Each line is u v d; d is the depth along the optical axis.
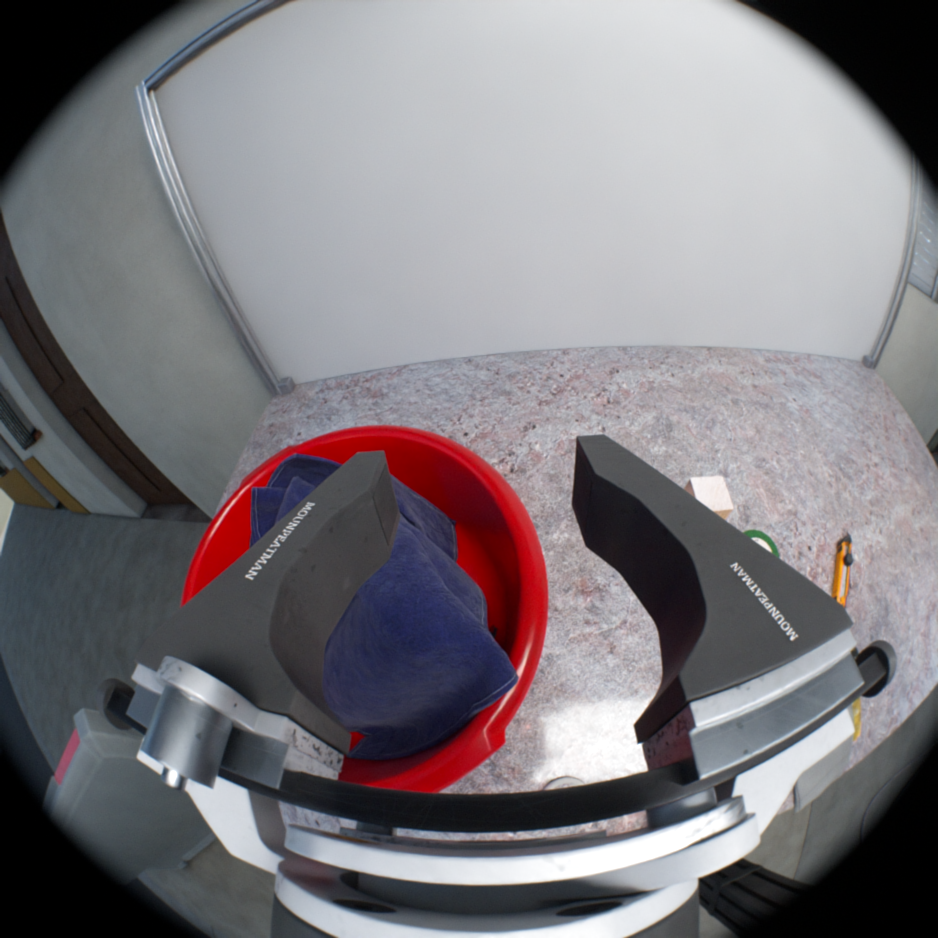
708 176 0.344
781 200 0.322
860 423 0.413
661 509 0.070
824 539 0.324
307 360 0.703
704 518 0.065
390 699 0.242
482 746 0.190
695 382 0.553
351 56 0.236
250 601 0.058
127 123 0.204
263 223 0.455
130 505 1.674
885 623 0.204
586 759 0.260
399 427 0.390
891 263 0.267
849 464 0.374
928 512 0.241
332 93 0.287
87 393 0.996
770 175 0.294
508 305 0.599
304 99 0.286
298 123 0.320
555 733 0.286
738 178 0.326
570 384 0.596
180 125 0.249
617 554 0.086
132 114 0.192
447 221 0.479
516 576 0.286
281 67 0.225
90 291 0.523
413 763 0.202
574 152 0.369
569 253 0.509
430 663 0.221
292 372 0.729
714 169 0.330
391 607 0.229
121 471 1.501
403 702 0.248
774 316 0.517
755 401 0.502
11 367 0.650
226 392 0.872
